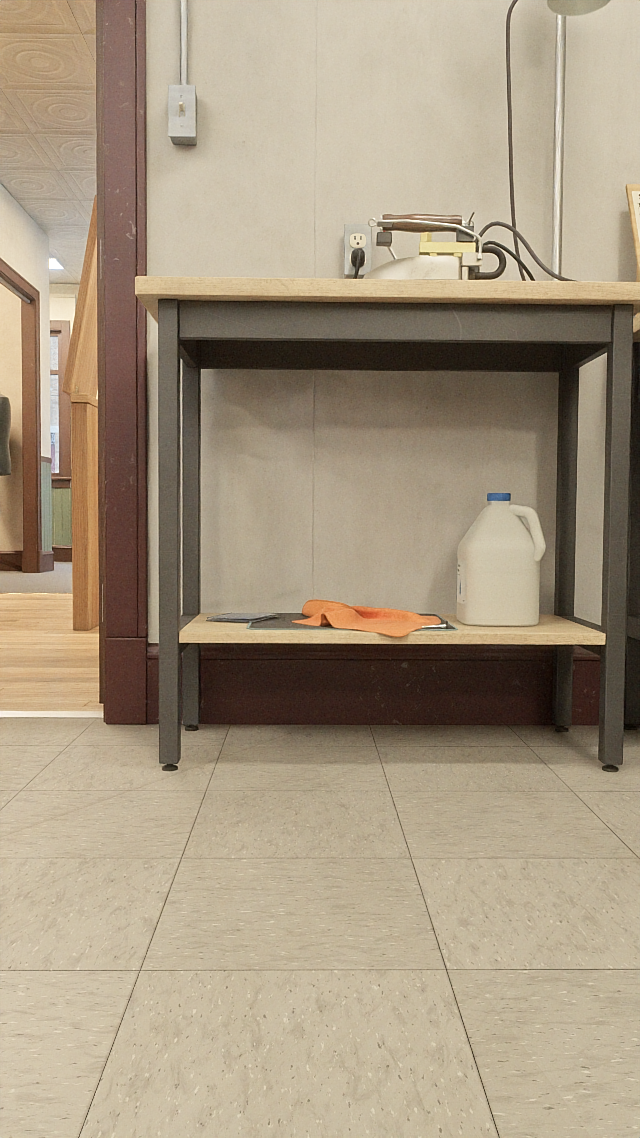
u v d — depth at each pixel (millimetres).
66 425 9743
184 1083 729
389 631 1636
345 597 2024
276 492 2010
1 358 7938
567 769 1668
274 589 2021
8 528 8012
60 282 9533
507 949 962
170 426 1602
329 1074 742
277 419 2002
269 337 1608
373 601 2026
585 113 1981
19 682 2521
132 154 1956
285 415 2002
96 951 951
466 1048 780
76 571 3705
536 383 2008
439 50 1969
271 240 1983
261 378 1997
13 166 6411
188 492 1922
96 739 1871
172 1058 763
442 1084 730
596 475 2021
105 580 2012
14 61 4942
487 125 1979
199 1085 727
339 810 1421
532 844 1277
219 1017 826
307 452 2007
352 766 1678
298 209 1981
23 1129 673
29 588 5972
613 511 1624
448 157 1981
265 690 2015
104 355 1988
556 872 1175
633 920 1034
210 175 1974
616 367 1611
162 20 1956
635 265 2000
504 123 1979
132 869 1175
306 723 2021
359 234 1934
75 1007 842
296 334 1608
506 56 1804
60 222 7611
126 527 1995
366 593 2025
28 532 7669
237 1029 807
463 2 1965
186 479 1921
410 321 1611
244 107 1968
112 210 1961
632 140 1986
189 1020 821
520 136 1981
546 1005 851
